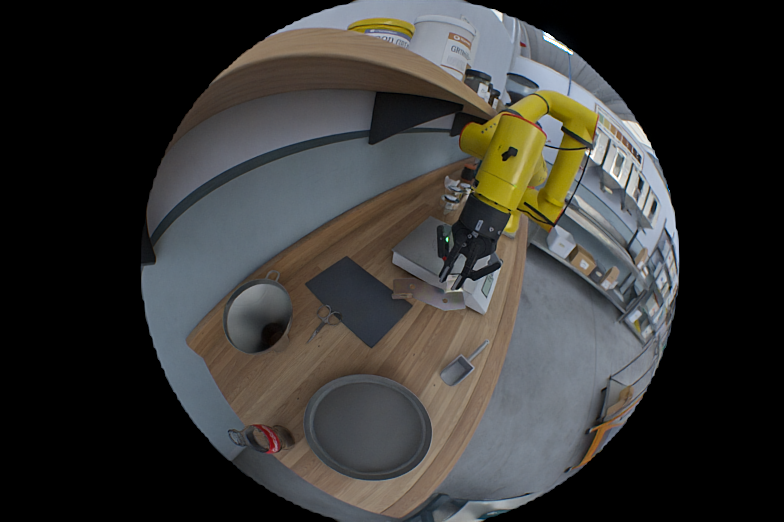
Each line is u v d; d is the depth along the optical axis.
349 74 0.113
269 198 0.308
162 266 0.106
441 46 0.136
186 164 0.101
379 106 0.381
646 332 1.122
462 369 0.358
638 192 0.778
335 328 0.377
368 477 0.159
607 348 1.218
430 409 0.294
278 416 0.216
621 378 0.882
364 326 0.391
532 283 1.713
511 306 0.501
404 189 0.752
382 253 0.555
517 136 0.200
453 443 0.244
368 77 0.134
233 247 0.274
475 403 0.308
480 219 0.273
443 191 0.937
